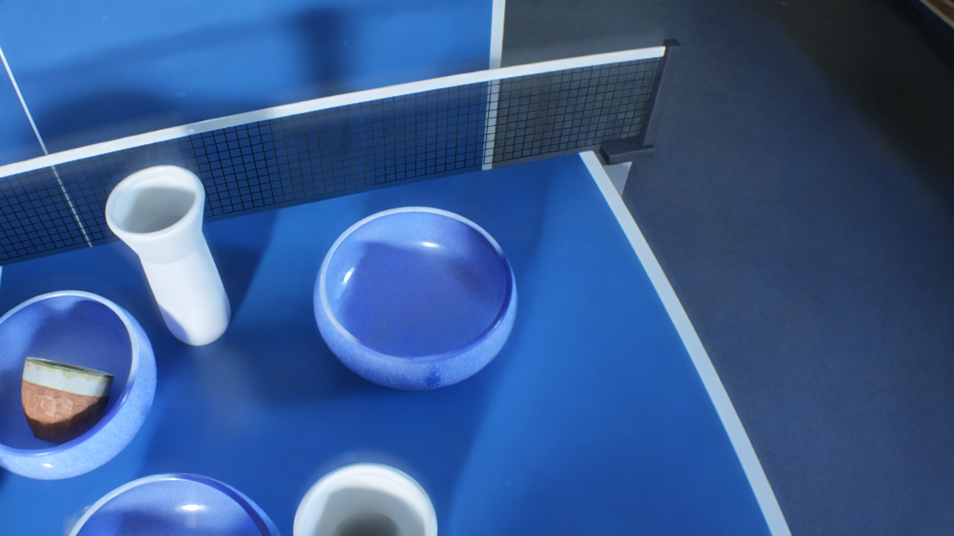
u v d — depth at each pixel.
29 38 0.992
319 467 0.678
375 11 1.062
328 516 0.485
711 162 1.879
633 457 0.647
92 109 1.108
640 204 1.811
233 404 0.728
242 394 0.735
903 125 1.911
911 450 1.297
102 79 1.070
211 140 1.199
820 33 2.228
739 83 2.079
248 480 0.676
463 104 1.228
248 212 1.339
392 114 1.221
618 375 0.702
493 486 0.648
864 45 2.176
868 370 1.433
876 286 1.568
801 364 1.472
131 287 0.834
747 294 1.606
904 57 2.124
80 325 0.768
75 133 1.137
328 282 0.756
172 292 0.693
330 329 0.676
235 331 0.783
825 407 1.398
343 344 0.666
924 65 2.091
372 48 1.113
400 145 1.277
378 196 0.882
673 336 0.721
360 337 0.743
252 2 1.018
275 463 0.685
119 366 0.749
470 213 0.852
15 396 0.734
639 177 1.869
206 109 1.149
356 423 0.702
